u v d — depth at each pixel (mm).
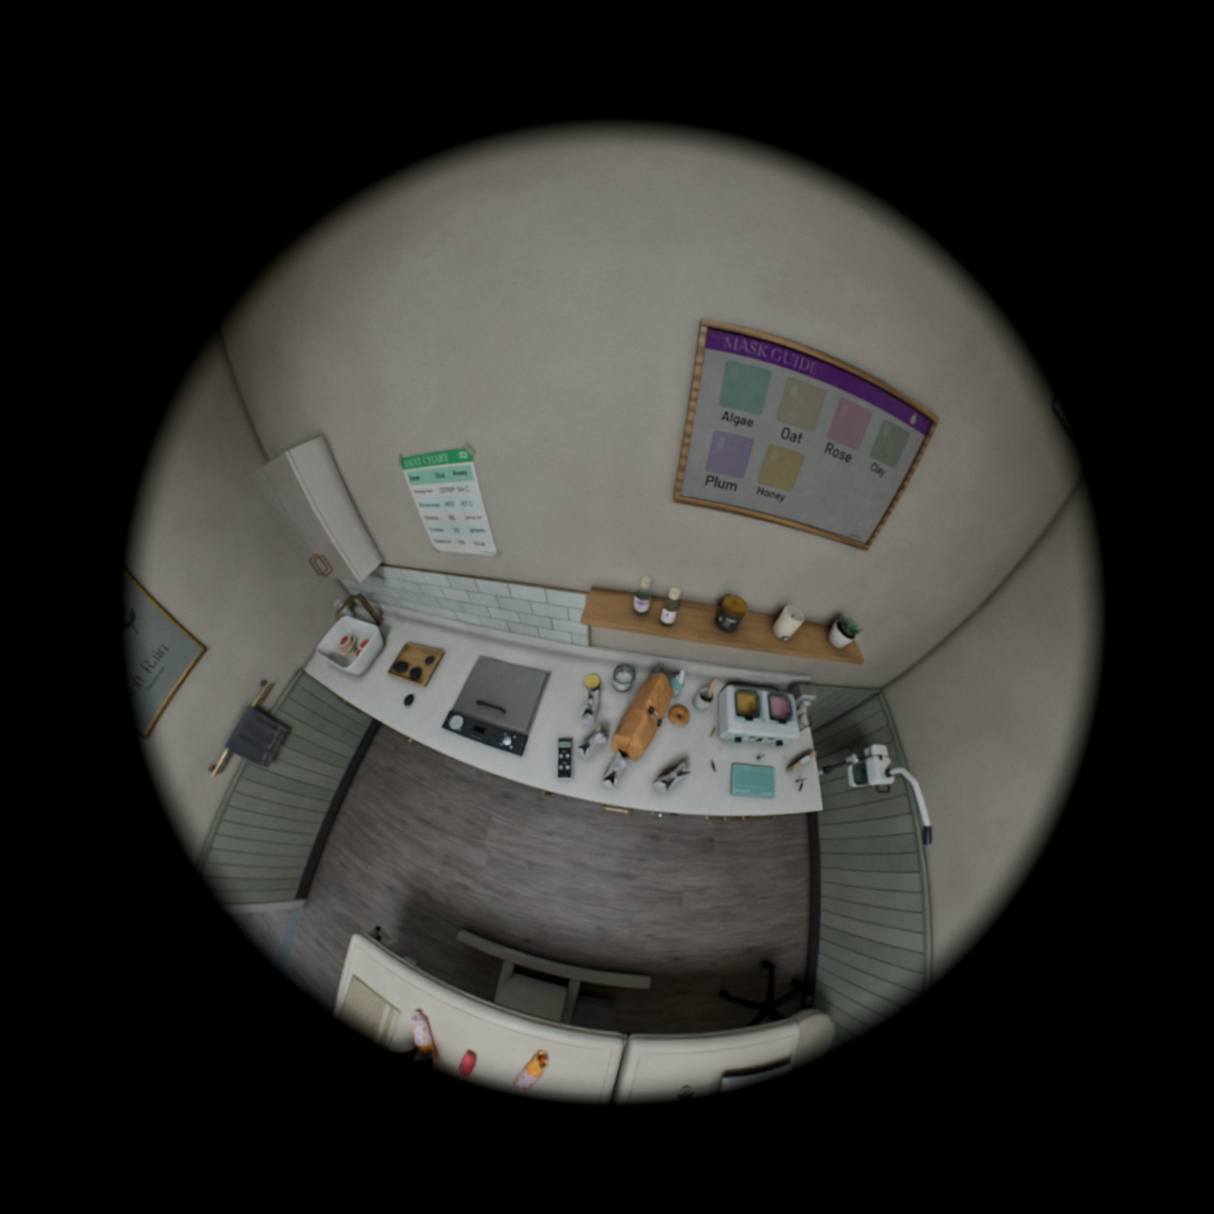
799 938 641
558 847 1157
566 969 606
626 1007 466
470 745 828
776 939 675
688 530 621
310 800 788
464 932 678
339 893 595
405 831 1047
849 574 588
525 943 720
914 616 614
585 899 947
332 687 878
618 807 1351
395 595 1101
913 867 392
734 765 809
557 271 236
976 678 450
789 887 901
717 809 710
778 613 760
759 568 656
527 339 340
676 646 984
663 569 727
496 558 806
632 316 296
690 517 593
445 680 1006
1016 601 304
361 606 1281
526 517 672
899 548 478
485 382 409
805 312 215
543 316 305
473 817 1214
